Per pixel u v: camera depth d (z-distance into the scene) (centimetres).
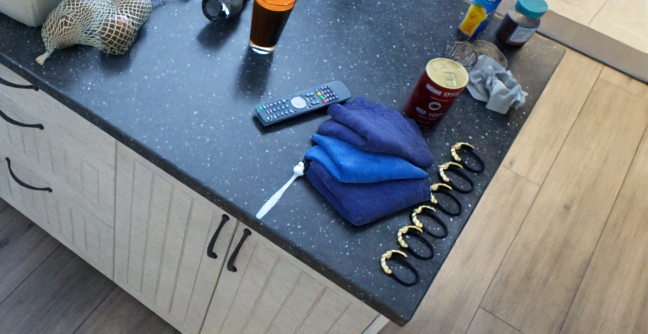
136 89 127.9
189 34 137.6
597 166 241.1
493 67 133.4
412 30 142.1
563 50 141.1
